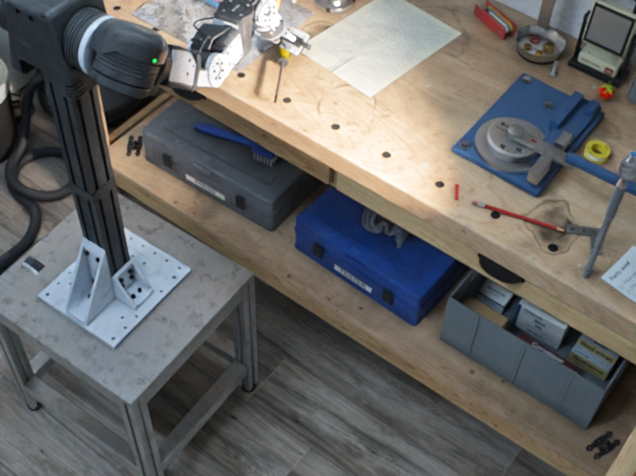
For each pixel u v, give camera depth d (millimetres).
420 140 1819
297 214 2476
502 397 2147
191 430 2189
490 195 1735
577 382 2009
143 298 1991
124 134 2682
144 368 1903
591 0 1958
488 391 2156
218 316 2016
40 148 2896
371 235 2293
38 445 2297
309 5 2077
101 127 1674
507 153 1749
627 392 2164
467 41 2016
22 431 2319
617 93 1929
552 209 1718
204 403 2235
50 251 2084
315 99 1883
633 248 1664
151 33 1413
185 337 1954
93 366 1901
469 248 1812
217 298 2019
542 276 1640
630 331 1584
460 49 1998
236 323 2185
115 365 1905
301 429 2354
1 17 1490
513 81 1939
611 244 1670
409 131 1834
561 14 2029
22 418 2342
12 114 2841
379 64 1956
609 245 1669
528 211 1713
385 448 2328
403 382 2450
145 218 2154
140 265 2056
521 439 2143
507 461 2314
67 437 2314
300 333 2536
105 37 1396
